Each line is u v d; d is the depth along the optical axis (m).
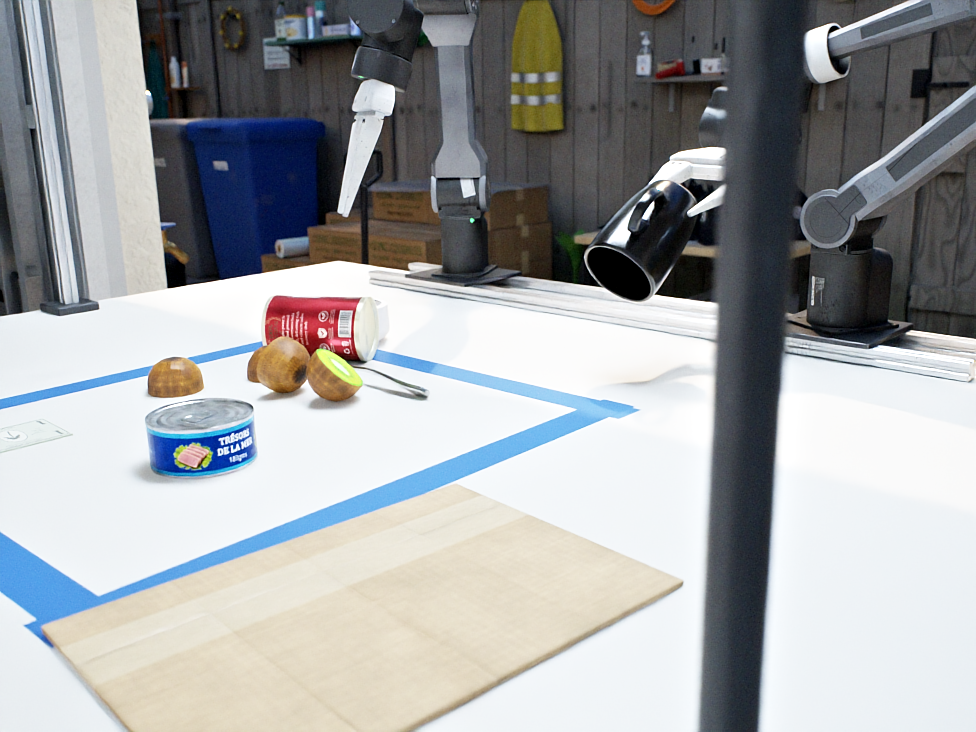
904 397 0.922
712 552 0.252
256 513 0.688
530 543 0.623
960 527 0.644
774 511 0.248
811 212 1.049
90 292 2.173
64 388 1.004
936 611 0.541
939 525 0.648
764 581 0.251
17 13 2.120
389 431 0.854
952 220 3.570
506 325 1.249
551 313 1.314
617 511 0.680
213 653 0.505
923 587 0.567
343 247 4.423
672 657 0.501
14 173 2.116
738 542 0.246
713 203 0.979
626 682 0.480
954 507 0.675
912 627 0.525
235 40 6.308
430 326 1.251
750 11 0.214
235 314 1.346
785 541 0.629
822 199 1.037
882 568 0.591
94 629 0.530
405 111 5.366
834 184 3.810
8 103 2.082
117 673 0.488
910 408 0.889
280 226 5.597
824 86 3.751
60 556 0.628
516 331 1.215
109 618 0.541
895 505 0.681
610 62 4.396
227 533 0.657
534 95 4.672
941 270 3.633
